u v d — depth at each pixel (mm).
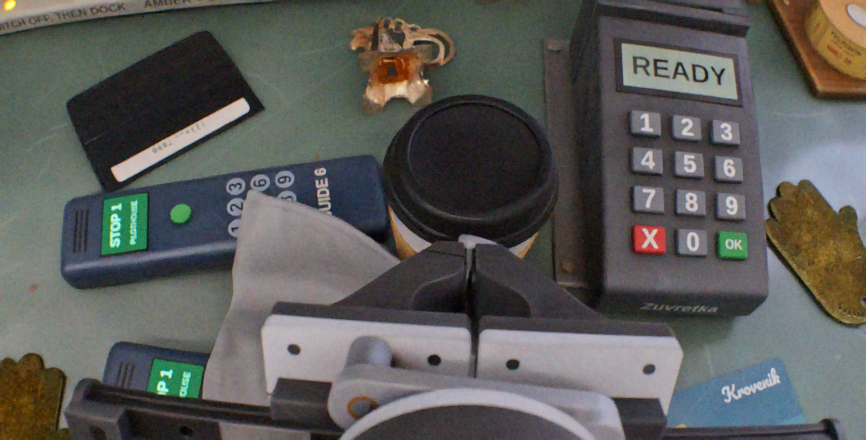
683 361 323
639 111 326
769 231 361
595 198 327
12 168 351
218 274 330
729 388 316
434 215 232
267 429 134
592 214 331
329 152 370
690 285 309
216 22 414
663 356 136
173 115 370
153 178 354
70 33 405
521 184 239
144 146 359
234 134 372
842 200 381
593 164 335
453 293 189
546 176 239
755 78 425
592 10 351
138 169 353
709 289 309
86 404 133
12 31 402
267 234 300
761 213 321
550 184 239
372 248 277
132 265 308
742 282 311
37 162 354
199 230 317
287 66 399
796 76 431
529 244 266
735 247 311
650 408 137
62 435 279
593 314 167
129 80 382
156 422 136
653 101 332
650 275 309
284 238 300
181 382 280
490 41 420
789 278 351
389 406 114
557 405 120
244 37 409
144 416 135
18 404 283
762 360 326
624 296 310
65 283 320
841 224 368
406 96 387
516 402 111
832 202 379
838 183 387
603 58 337
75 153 359
